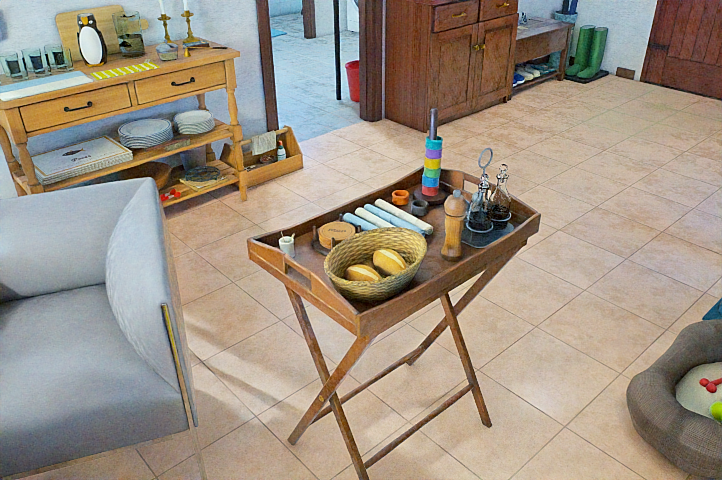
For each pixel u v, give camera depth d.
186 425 1.574
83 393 1.479
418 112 4.086
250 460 1.867
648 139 3.980
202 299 2.566
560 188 3.395
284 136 3.674
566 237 2.952
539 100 4.652
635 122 4.242
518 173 3.565
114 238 1.696
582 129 4.140
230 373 2.190
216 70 2.885
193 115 3.138
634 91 4.816
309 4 6.217
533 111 4.448
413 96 4.067
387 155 3.806
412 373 2.179
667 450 1.781
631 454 1.866
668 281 2.633
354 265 1.407
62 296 1.776
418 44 3.867
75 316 1.679
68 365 1.523
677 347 2.110
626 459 1.851
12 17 2.589
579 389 2.101
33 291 1.781
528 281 2.647
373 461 1.696
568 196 3.313
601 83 4.997
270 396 2.093
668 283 2.620
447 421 1.989
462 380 2.146
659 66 4.877
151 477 1.818
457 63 4.023
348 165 3.687
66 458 1.493
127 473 1.831
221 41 3.287
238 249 2.897
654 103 4.572
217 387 2.132
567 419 1.988
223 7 3.218
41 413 1.445
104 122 3.033
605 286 2.608
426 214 1.708
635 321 2.407
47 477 1.820
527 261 2.779
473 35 4.018
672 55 4.781
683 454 1.741
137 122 3.014
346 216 1.664
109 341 1.613
